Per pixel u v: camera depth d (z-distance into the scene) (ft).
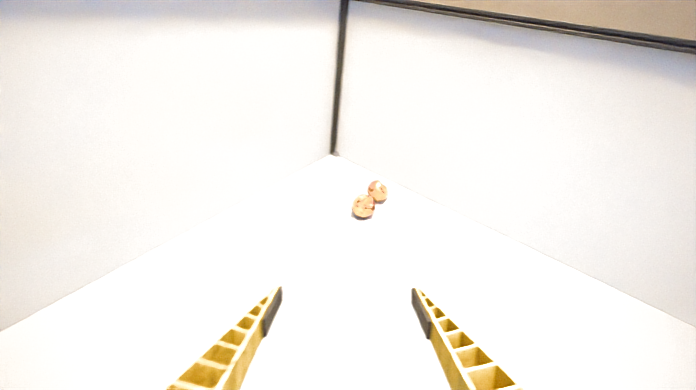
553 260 2.578
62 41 1.264
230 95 2.097
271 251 2.281
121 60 1.469
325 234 2.510
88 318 1.698
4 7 1.095
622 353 1.913
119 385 1.449
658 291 2.199
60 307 1.731
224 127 2.185
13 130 1.267
